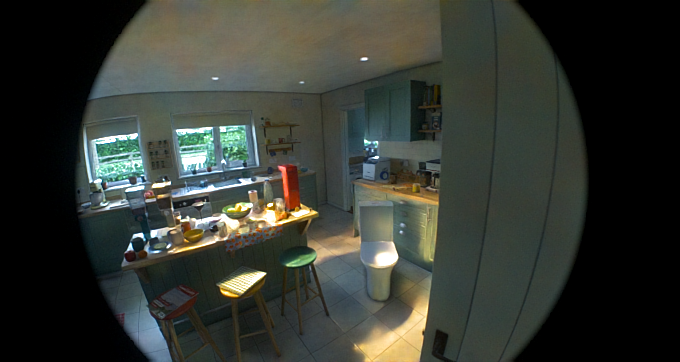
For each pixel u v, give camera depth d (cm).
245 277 152.5
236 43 168.7
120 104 272.8
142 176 305.9
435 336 64.7
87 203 251.3
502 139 44.8
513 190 45.0
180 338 169.0
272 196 370.7
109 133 275.6
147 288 154.1
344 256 294.2
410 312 194.5
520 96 40.7
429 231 233.7
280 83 336.4
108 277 242.0
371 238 244.2
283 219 194.6
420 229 243.9
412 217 250.4
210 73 245.1
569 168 36.4
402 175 305.7
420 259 249.0
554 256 40.2
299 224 224.8
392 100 276.7
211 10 114.6
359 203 244.9
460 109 49.8
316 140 468.8
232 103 364.4
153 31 123.6
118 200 279.3
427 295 213.6
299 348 165.0
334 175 467.0
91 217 228.3
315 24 148.1
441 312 62.5
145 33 122.8
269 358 156.0
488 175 48.2
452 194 54.9
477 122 47.8
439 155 269.6
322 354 159.1
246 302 205.1
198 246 151.6
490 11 40.3
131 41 127.3
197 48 167.5
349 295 222.9
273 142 401.0
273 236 182.9
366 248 226.7
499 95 43.5
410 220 252.4
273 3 116.5
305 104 441.7
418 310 195.8
